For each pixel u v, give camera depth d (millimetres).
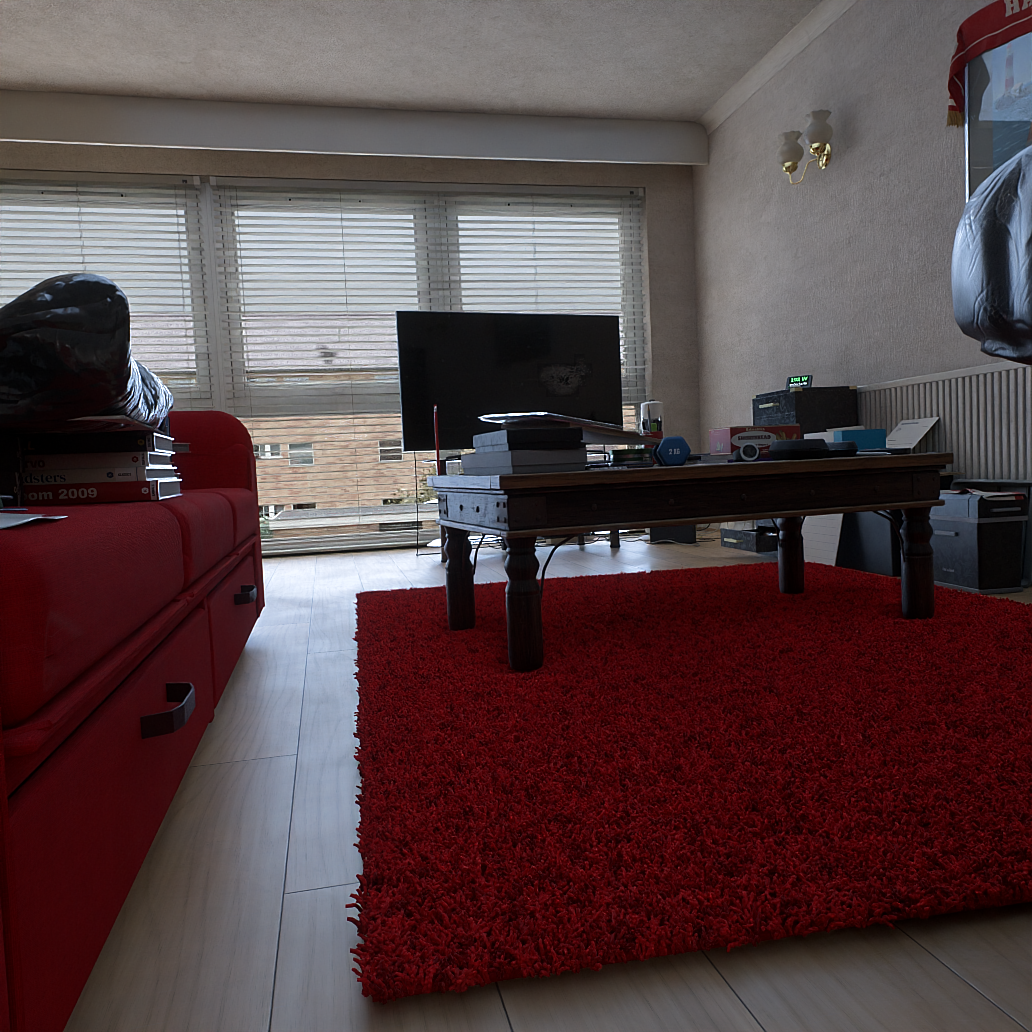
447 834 1002
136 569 829
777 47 4144
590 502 1855
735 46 4128
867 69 3598
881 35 3503
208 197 4783
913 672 1598
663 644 1925
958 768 1146
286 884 960
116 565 753
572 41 3997
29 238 4531
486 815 1052
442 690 1626
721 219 4925
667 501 1918
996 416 2899
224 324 4835
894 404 3402
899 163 3434
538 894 861
